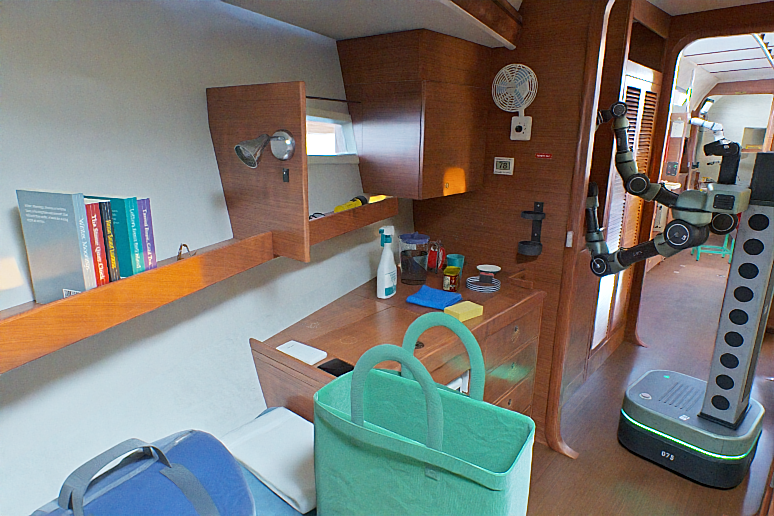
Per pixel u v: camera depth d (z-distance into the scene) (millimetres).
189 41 1321
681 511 1873
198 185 1272
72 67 999
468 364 1564
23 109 898
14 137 876
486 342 1639
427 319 824
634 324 3309
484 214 2238
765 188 1771
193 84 1311
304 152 1117
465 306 1685
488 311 1731
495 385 1754
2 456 816
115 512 698
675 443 2018
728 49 4159
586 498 1932
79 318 766
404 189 1891
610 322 3026
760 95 6970
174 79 1251
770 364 3073
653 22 2601
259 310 1467
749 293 1846
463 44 1906
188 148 1260
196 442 833
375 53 1860
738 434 1922
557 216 2020
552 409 2186
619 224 2790
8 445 825
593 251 2191
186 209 1222
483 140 2150
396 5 1429
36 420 869
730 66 5128
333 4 1435
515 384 1901
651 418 2078
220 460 819
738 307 1880
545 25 1909
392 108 1856
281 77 1646
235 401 1322
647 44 2968
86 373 961
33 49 932
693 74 5036
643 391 2231
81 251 784
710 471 1947
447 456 667
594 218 2198
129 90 1119
